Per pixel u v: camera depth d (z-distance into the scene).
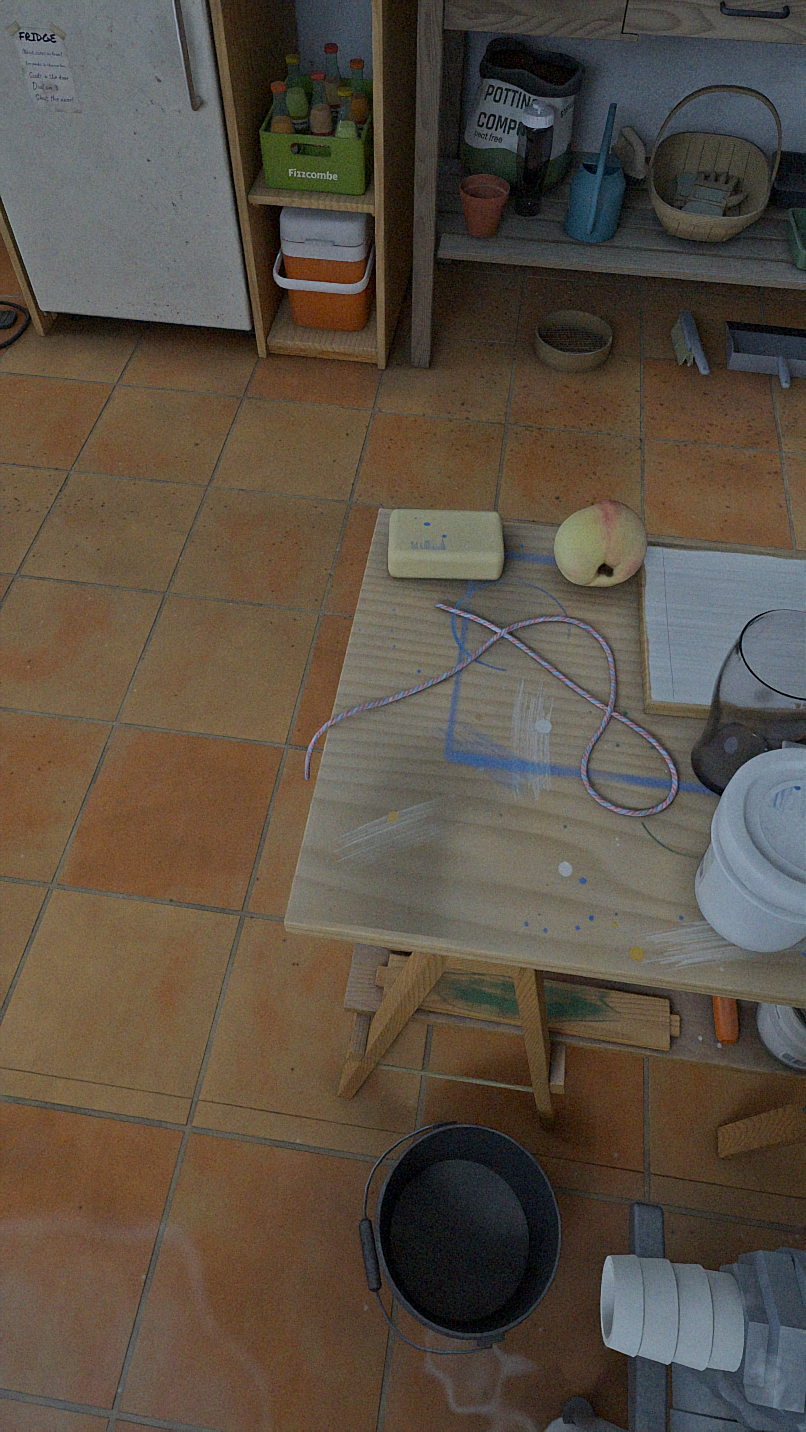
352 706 0.785
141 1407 1.102
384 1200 1.086
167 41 1.742
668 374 2.278
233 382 2.246
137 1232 1.207
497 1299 1.162
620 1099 1.306
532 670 0.809
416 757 0.757
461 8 1.661
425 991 0.831
